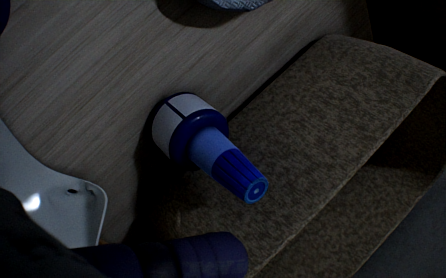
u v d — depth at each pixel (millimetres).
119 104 228
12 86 186
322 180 217
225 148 214
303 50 299
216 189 242
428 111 292
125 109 233
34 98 196
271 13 263
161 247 88
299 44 293
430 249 328
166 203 255
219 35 247
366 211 344
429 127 305
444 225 334
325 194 212
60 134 215
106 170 245
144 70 228
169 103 237
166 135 228
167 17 220
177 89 248
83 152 229
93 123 224
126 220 275
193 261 88
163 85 240
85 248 81
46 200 213
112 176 250
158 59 230
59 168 224
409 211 331
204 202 240
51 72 195
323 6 289
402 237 345
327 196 211
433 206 349
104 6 195
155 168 268
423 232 339
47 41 186
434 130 302
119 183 256
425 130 312
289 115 255
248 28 258
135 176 261
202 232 228
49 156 217
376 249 324
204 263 89
